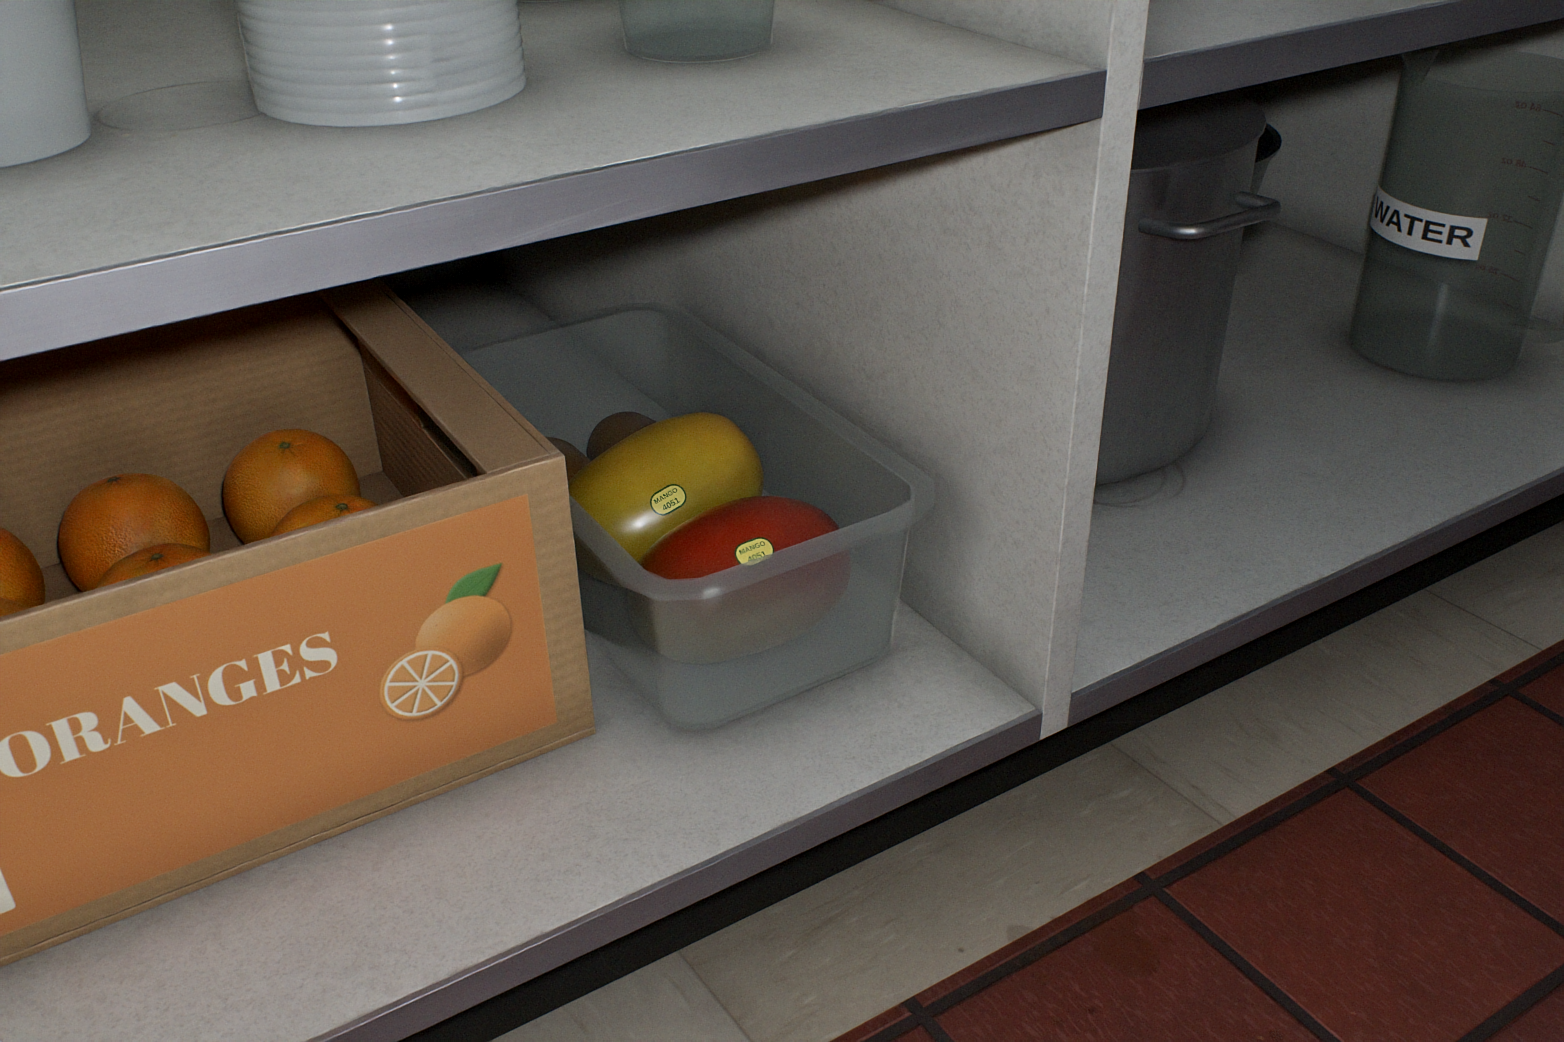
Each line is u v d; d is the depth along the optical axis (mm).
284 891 621
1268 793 834
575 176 448
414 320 758
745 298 859
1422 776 843
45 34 643
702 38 606
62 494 828
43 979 582
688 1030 698
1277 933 742
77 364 800
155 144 487
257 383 861
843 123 493
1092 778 848
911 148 514
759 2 667
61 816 571
